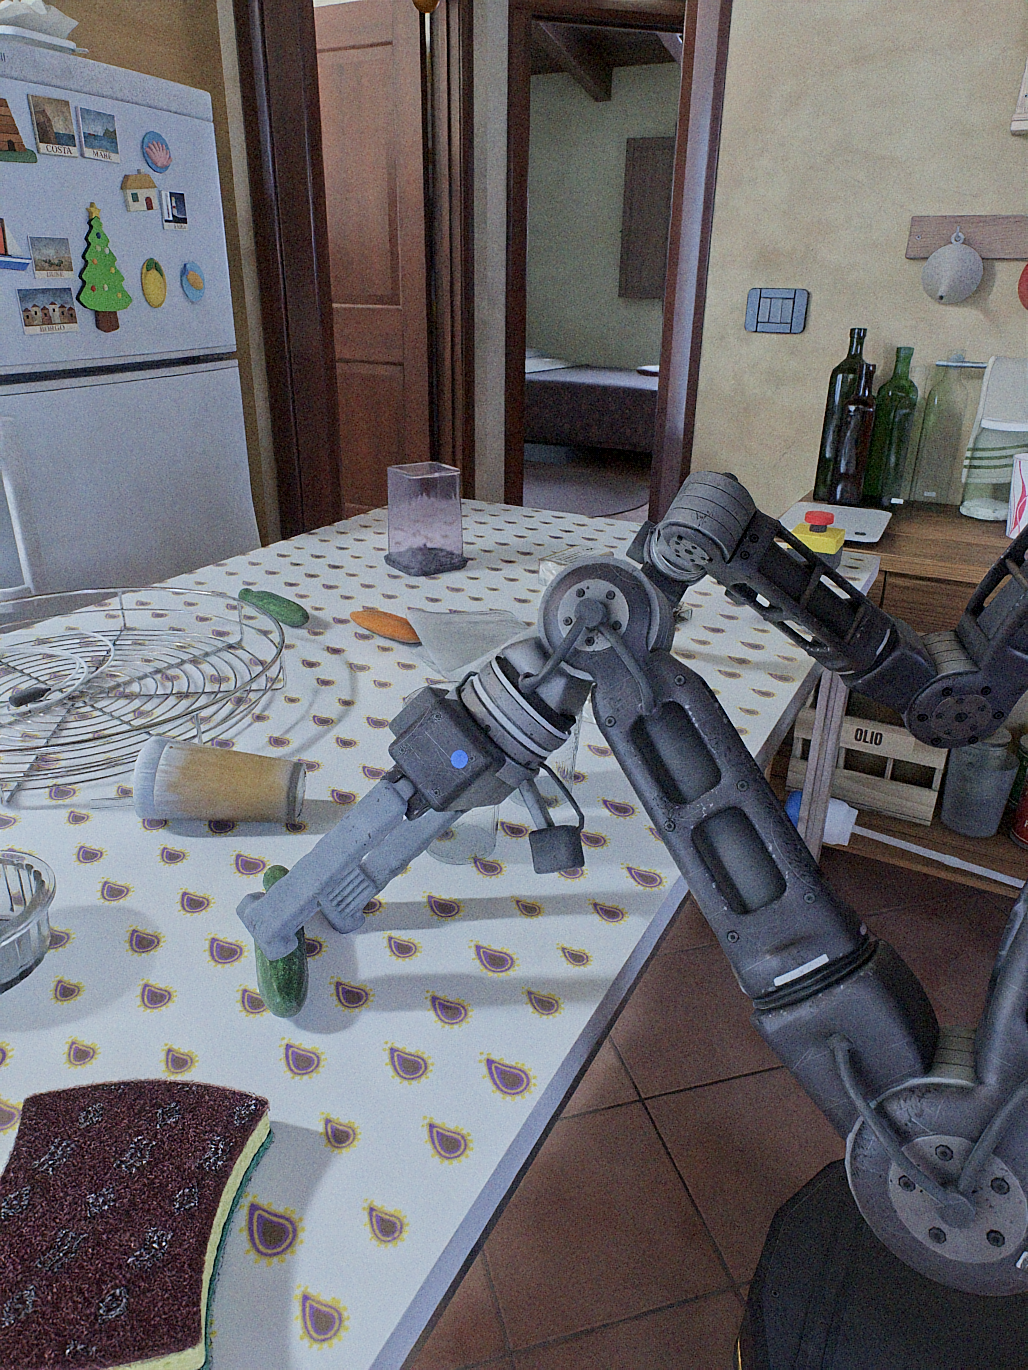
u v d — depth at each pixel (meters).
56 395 1.322
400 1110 0.466
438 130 3.396
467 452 3.839
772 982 0.442
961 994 1.687
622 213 6.785
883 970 0.437
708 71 1.730
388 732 0.847
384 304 3.723
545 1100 0.484
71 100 1.256
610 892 0.632
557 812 0.725
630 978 0.588
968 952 1.793
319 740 0.831
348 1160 0.439
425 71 3.328
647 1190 1.319
